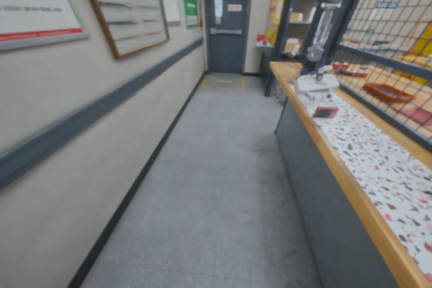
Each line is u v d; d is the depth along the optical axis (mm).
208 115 2419
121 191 1180
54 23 672
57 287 766
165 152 1756
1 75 534
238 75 4065
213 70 4217
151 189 1383
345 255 754
